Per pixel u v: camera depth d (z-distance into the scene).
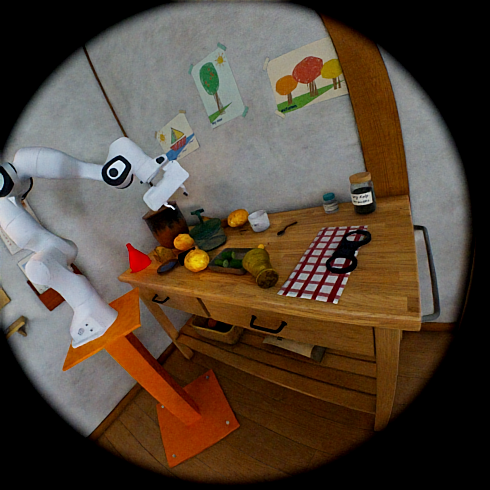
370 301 0.460
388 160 0.763
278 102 0.878
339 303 0.494
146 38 1.003
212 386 1.306
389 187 0.811
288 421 0.973
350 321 0.467
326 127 0.834
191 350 1.607
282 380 0.966
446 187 0.693
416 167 0.726
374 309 0.438
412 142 0.691
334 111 0.785
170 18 0.877
